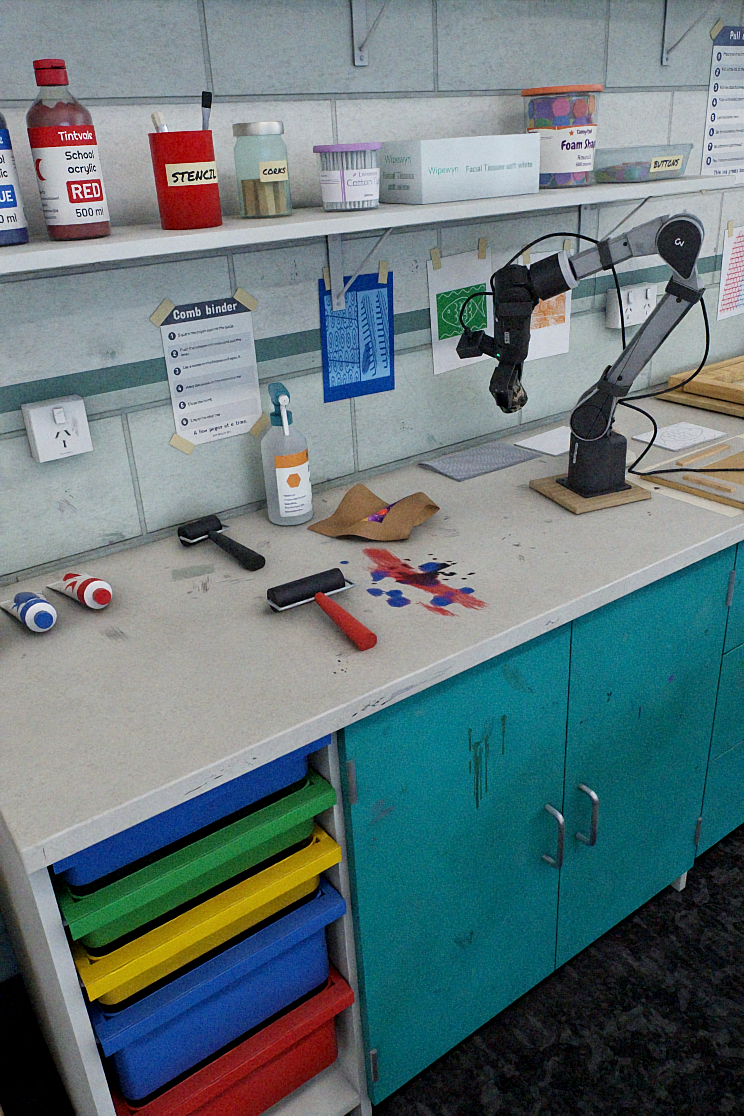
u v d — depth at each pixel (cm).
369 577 121.6
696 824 159.6
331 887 110.8
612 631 123.9
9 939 144.8
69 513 127.8
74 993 90.4
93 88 111.9
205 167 105.7
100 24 110.1
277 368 140.4
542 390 177.8
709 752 154.0
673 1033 142.6
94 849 84.4
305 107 129.3
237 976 101.7
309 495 139.5
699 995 148.6
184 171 104.7
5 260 90.4
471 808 117.5
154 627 111.9
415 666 100.5
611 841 143.0
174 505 137.3
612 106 164.6
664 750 143.8
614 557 123.4
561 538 130.0
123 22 111.5
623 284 181.9
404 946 118.5
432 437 164.4
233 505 143.6
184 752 88.3
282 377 141.4
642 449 164.0
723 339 208.5
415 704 104.3
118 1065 99.7
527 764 121.9
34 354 117.9
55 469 124.5
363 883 109.2
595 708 127.6
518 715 117.1
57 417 118.6
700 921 162.4
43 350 118.4
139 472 132.2
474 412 168.6
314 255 137.9
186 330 129.3
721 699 150.1
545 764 124.6
